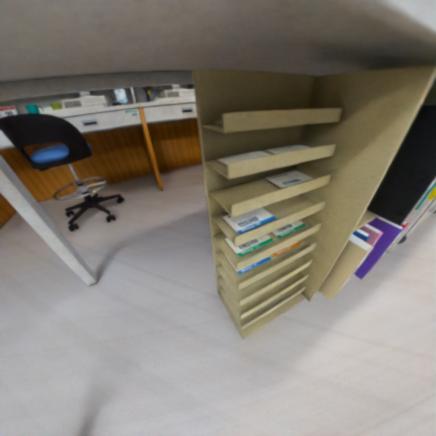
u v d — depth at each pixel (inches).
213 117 13.62
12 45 8.16
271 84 14.19
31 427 16.77
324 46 12.93
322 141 17.93
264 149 17.79
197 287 32.37
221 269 24.92
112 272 35.80
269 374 20.88
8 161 54.34
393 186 17.47
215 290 31.70
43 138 34.00
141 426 17.22
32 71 13.18
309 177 18.92
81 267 29.72
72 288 32.59
